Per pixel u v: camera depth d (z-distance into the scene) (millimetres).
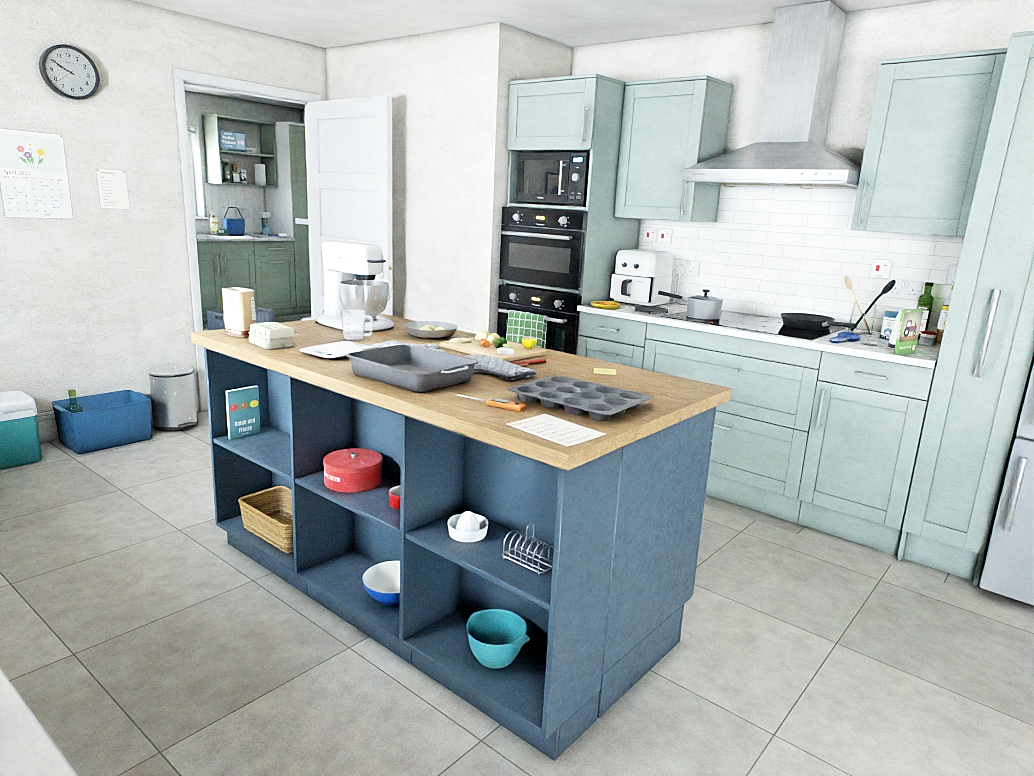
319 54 4807
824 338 3261
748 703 2159
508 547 2030
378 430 2493
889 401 3003
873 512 3122
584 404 1874
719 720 2081
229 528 2838
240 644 2314
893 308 3468
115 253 4083
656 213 3855
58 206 3821
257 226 8401
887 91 3063
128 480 3533
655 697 2161
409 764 1863
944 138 2965
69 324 3979
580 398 1934
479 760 1887
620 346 3822
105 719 1977
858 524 3236
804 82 3330
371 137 4432
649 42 4058
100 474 3590
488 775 1841
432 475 2131
